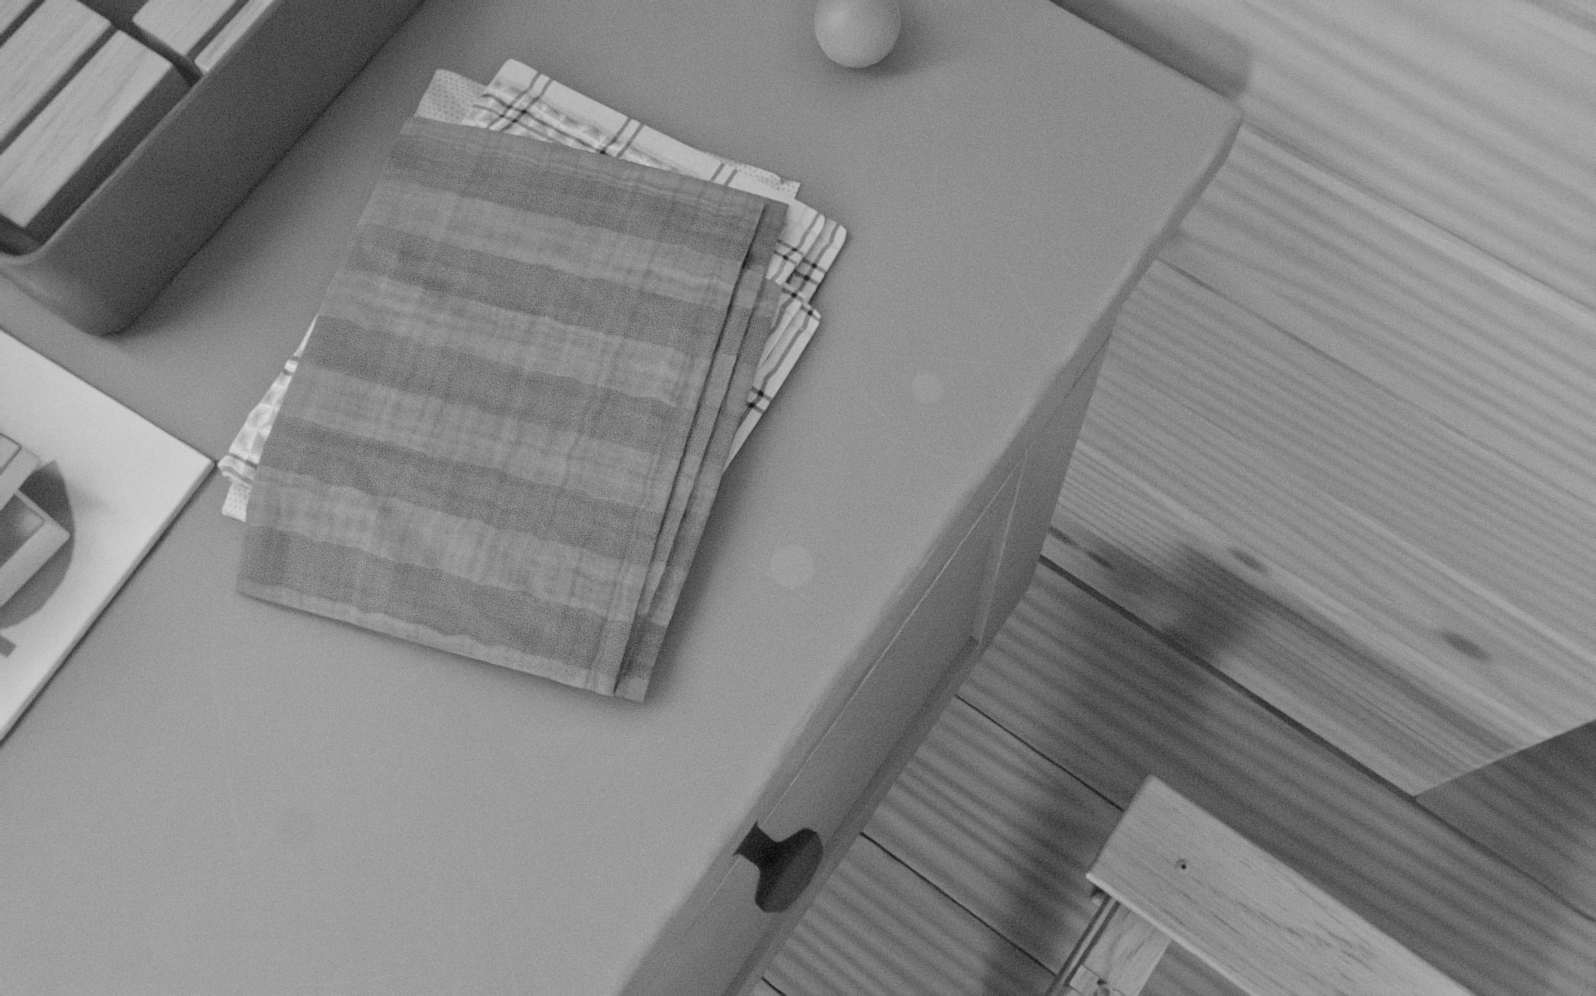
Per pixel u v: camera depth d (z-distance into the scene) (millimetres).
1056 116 520
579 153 509
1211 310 694
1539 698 813
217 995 447
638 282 490
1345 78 517
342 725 469
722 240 495
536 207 501
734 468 487
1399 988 784
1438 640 831
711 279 489
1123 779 1081
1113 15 565
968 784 1087
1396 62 497
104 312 499
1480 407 627
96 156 519
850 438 488
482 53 542
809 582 474
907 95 526
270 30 490
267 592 475
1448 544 737
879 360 496
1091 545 1049
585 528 465
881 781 957
